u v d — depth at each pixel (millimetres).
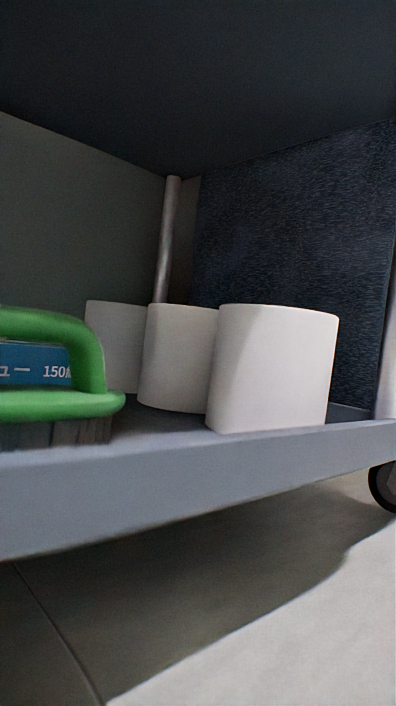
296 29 305
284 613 314
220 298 608
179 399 418
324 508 556
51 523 146
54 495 146
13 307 211
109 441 258
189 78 386
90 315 513
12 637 250
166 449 179
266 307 322
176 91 412
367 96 374
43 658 237
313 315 323
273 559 402
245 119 453
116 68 379
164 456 178
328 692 239
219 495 206
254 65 354
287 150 525
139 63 368
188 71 374
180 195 744
